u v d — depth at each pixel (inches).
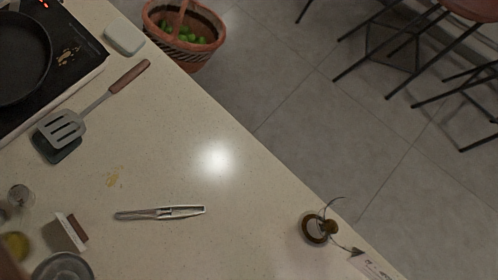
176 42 62.57
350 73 74.07
